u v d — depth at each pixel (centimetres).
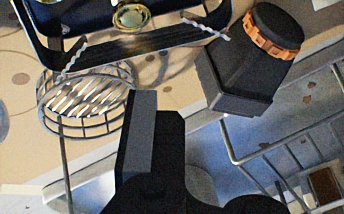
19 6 29.4
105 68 46.5
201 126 53.1
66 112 50.2
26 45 42.9
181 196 10.2
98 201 62.9
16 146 52.5
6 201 59.9
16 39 42.2
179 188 10.4
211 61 45.8
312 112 57.7
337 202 51.4
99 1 33.8
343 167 69.9
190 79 50.1
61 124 49.3
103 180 59.6
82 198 61.7
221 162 61.6
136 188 10.4
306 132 49.2
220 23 32.6
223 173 63.6
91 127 50.3
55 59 32.8
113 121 50.3
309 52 50.7
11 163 54.5
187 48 46.9
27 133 51.3
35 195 60.1
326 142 63.2
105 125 50.5
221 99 44.3
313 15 46.8
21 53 43.4
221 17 33.2
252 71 43.1
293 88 53.8
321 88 54.7
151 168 11.8
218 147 59.1
